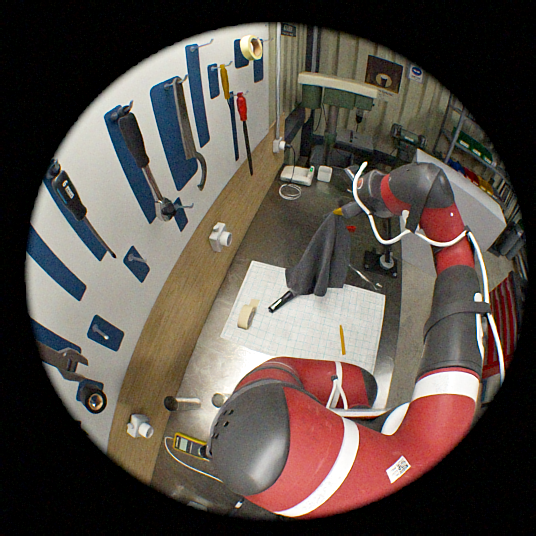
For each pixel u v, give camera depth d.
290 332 0.892
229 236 0.810
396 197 0.327
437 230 0.301
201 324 0.878
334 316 0.926
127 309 0.408
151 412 0.562
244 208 1.018
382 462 0.094
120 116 0.210
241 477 0.085
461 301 0.209
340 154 2.249
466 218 1.356
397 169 0.323
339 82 1.040
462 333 0.179
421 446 0.108
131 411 0.452
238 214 0.968
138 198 0.364
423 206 0.284
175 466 0.570
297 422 0.120
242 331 0.893
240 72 0.490
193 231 0.615
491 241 1.290
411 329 1.782
